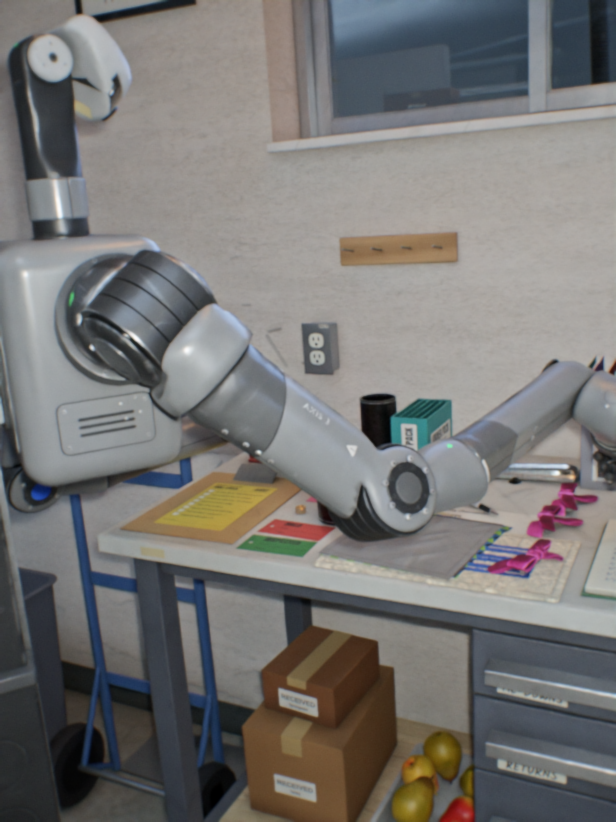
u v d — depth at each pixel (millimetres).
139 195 1977
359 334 1805
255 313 1912
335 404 1877
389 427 1726
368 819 1624
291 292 1856
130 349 688
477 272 1653
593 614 1041
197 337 700
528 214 1580
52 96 852
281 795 1627
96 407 809
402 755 1806
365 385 1830
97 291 740
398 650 1967
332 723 1594
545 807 1206
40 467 802
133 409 826
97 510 2308
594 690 1091
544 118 1496
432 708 1965
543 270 1593
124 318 682
